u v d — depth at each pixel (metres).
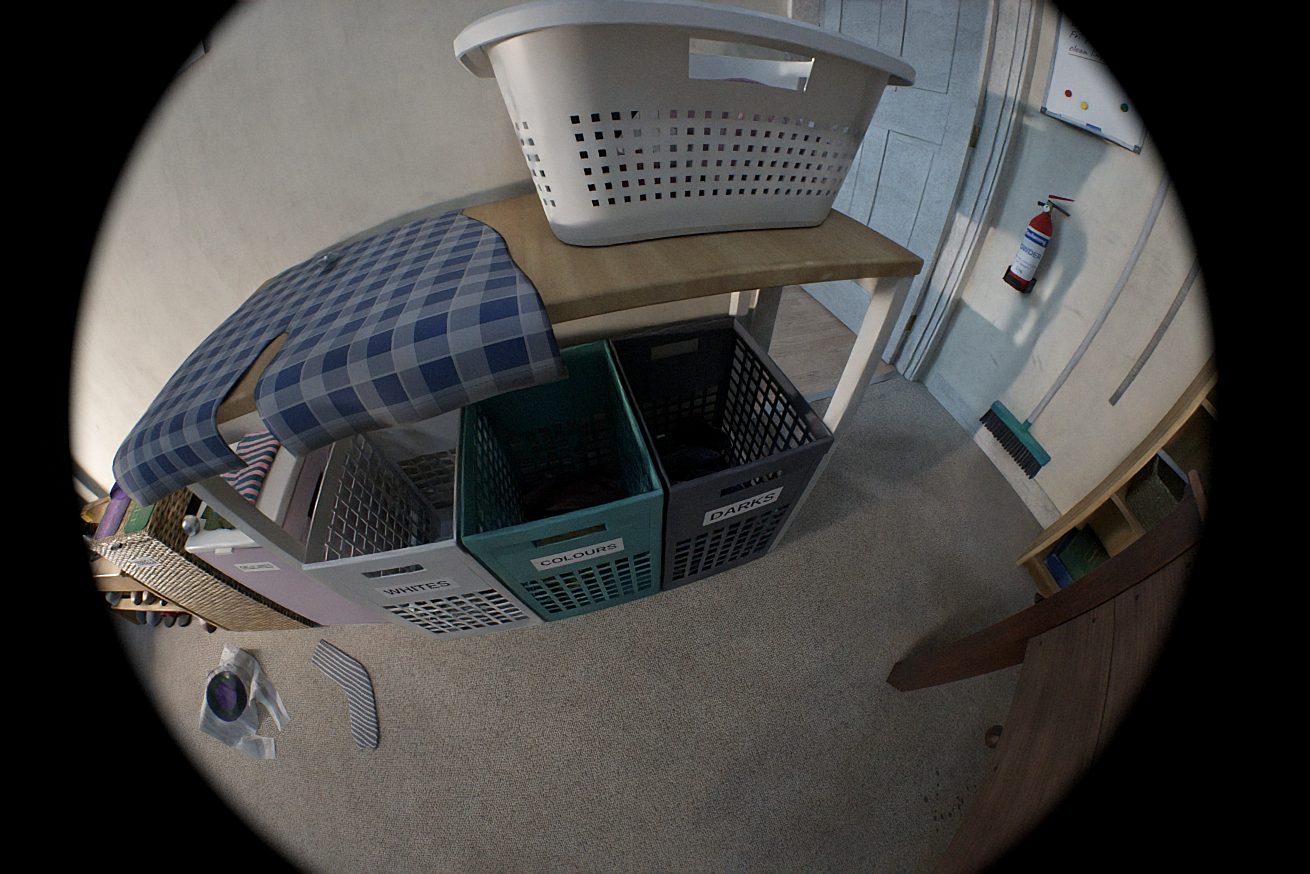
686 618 0.808
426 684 0.666
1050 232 0.622
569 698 0.676
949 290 1.061
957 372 1.170
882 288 0.388
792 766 0.541
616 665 0.732
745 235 0.356
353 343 0.228
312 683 0.602
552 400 0.800
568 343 0.787
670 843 0.442
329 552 0.465
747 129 0.264
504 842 0.425
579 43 0.178
